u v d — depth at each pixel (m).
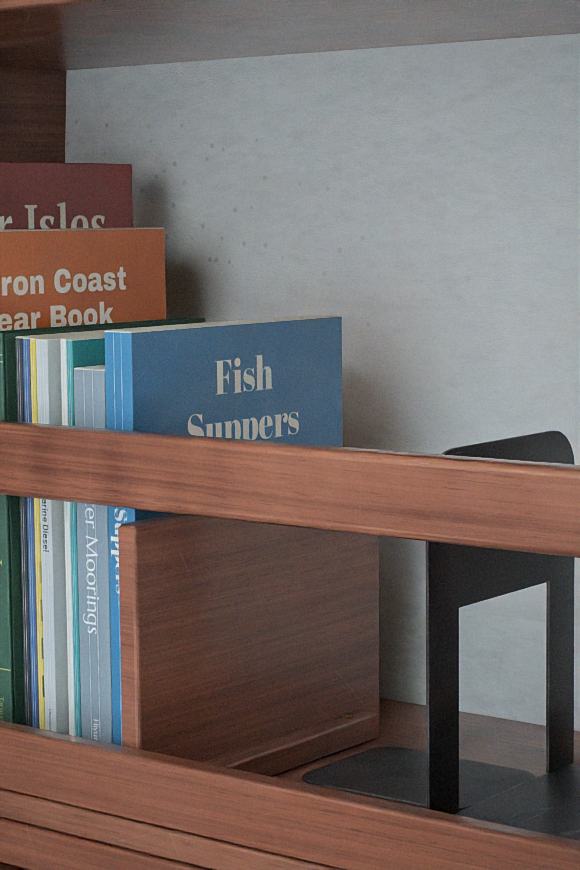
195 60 1.193
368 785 0.936
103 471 0.890
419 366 1.120
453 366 1.106
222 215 1.202
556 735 0.957
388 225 1.130
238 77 1.189
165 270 1.231
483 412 1.095
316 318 1.012
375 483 0.799
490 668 1.083
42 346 0.939
